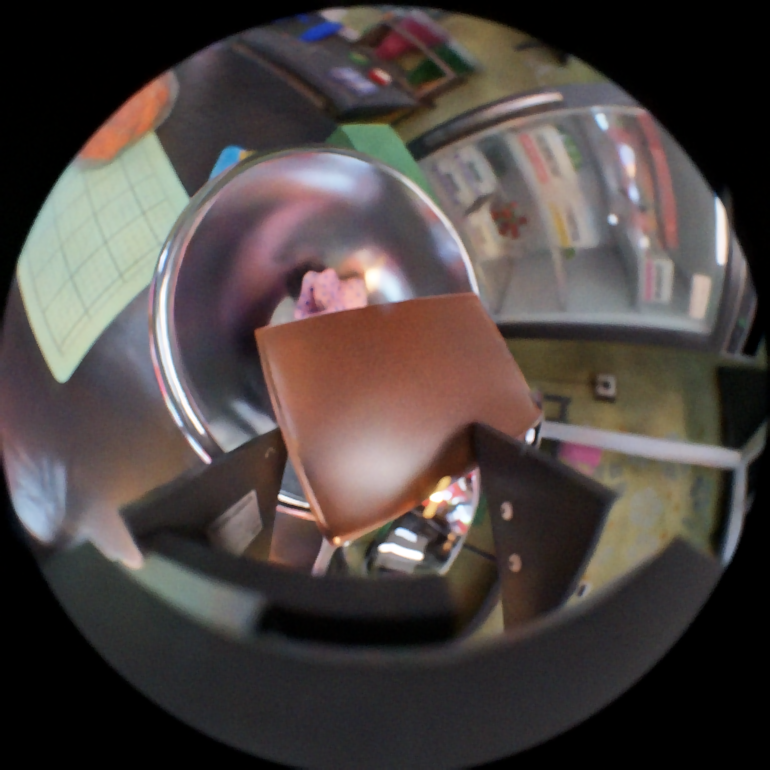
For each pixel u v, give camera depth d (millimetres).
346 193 165
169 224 129
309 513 124
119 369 125
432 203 184
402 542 384
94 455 103
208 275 115
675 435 442
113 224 81
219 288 141
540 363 1125
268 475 77
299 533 273
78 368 89
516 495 60
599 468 663
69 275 58
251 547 57
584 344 986
